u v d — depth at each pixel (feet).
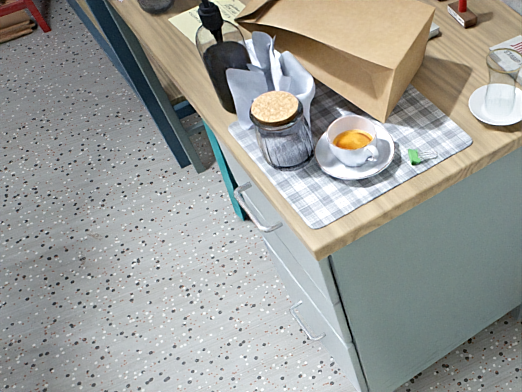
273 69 2.485
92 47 6.941
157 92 4.981
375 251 2.719
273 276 5.262
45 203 5.677
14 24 6.917
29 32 7.021
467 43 3.012
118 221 5.571
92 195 5.737
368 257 2.718
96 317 5.021
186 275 5.257
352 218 2.399
